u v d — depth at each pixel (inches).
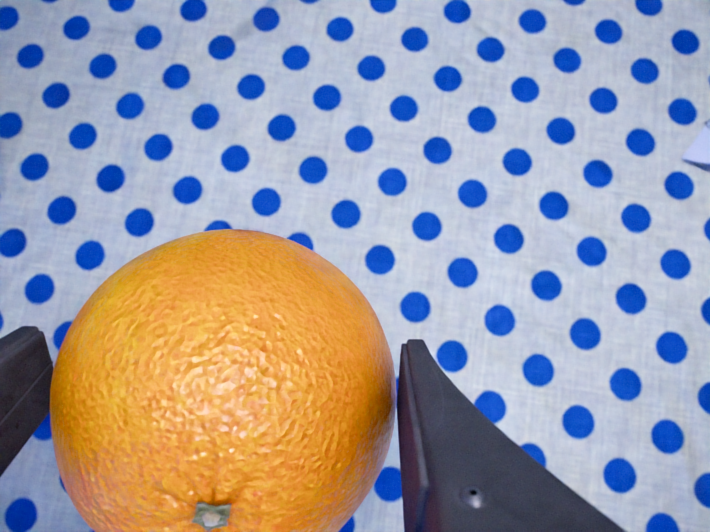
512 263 17.10
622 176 17.63
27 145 18.16
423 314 16.81
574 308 16.78
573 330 16.65
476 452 2.82
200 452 3.20
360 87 18.41
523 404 16.22
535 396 16.26
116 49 18.84
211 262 3.76
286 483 3.37
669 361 16.41
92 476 3.34
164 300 3.50
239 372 3.28
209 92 18.45
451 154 17.87
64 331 16.87
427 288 16.98
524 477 2.65
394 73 18.49
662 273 16.96
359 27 18.87
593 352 16.50
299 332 3.57
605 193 17.52
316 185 17.72
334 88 18.41
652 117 18.03
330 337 3.72
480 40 18.70
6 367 3.70
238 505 3.35
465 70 18.48
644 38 18.62
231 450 3.22
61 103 18.45
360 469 3.78
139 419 3.19
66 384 3.53
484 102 18.23
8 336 3.93
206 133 18.15
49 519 15.76
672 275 16.94
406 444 3.40
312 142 18.03
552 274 17.01
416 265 17.13
